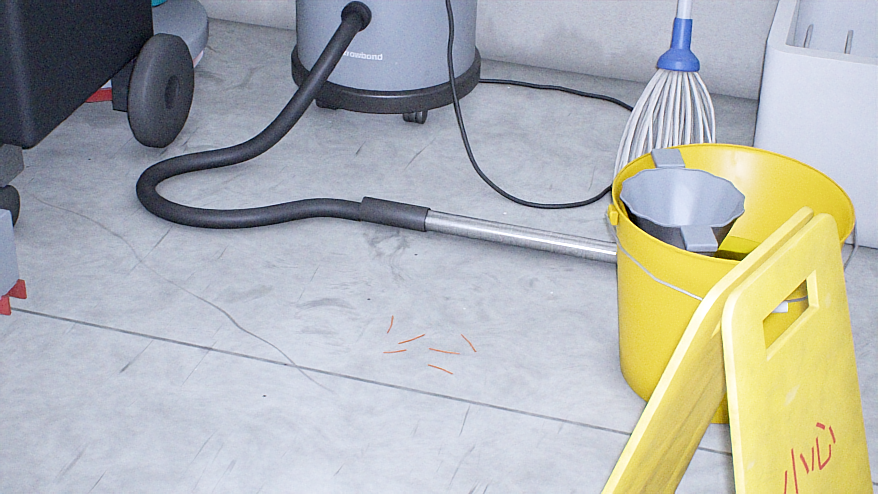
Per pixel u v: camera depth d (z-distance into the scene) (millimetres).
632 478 1419
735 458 1289
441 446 2050
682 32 2560
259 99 2917
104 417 2081
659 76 2580
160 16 2913
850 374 1442
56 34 2377
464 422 2095
